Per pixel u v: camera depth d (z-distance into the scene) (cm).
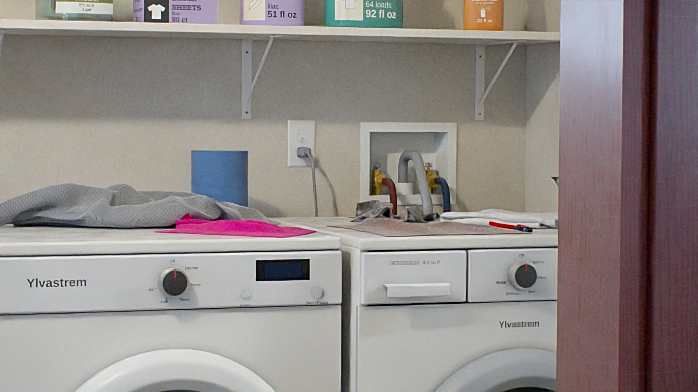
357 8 401.6
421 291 339.4
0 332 320.7
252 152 418.7
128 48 407.8
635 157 138.7
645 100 138.7
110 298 326.3
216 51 414.7
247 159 393.4
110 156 407.6
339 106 425.3
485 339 347.9
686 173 139.0
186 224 358.5
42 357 323.5
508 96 439.7
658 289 138.6
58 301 323.1
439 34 400.7
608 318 140.6
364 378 340.0
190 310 332.2
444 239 343.7
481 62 436.4
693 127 139.0
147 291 328.5
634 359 139.5
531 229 357.6
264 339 337.2
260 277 335.5
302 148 418.6
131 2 407.5
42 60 401.5
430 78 432.6
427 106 432.7
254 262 335.0
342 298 348.7
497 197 440.0
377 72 428.1
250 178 418.8
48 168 403.0
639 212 139.0
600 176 141.7
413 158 425.2
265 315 337.1
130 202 376.3
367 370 340.1
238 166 390.0
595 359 142.9
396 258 340.2
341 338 349.6
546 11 429.5
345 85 425.5
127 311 328.5
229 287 333.6
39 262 321.7
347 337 346.0
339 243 340.9
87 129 405.6
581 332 145.3
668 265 138.8
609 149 140.2
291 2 399.5
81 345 325.7
